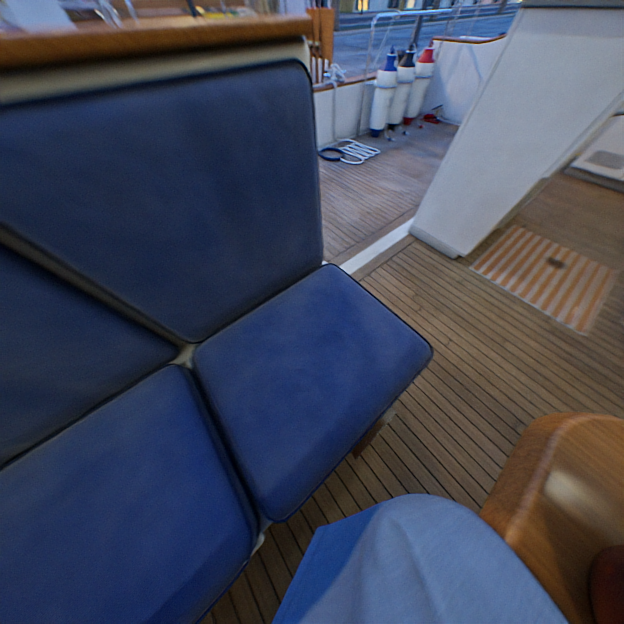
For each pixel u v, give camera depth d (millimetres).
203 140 269
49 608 247
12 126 183
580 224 1387
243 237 393
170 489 309
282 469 323
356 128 2262
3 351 264
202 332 480
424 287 1101
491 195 903
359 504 634
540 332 949
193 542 280
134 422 358
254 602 533
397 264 1196
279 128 316
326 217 1457
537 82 652
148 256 305
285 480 317
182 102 241
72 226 238
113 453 333
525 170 780
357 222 1422
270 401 372
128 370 410
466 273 1153
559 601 92
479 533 110
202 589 260
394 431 739
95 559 269
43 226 225
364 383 390
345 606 139
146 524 287
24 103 183
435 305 1036
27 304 255
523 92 684
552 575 96
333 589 158
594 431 128
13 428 330
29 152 192
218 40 239
